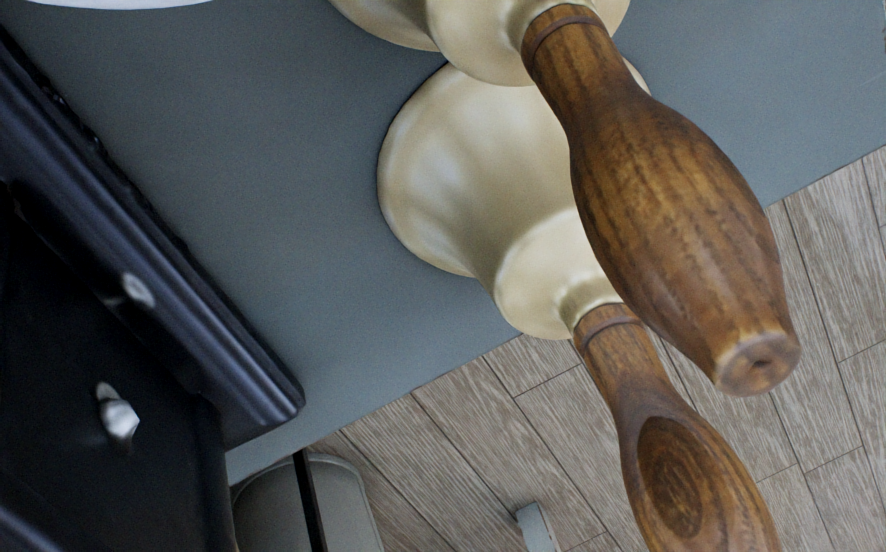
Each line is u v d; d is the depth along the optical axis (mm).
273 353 344
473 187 291
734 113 334
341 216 322
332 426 381
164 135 290
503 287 281
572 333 275
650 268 162
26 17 260
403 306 352
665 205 163
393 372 371
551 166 283
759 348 151
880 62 335
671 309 159
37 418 235
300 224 320
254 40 279
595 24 210
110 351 285
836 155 356
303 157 305
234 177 304
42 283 266
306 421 376
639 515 234
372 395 376
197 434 314
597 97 189
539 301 281
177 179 300
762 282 156
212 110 289
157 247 297
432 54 294
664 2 301
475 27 226
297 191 312
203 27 273
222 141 296
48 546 210
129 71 276
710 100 328
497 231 282
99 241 283
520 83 241
